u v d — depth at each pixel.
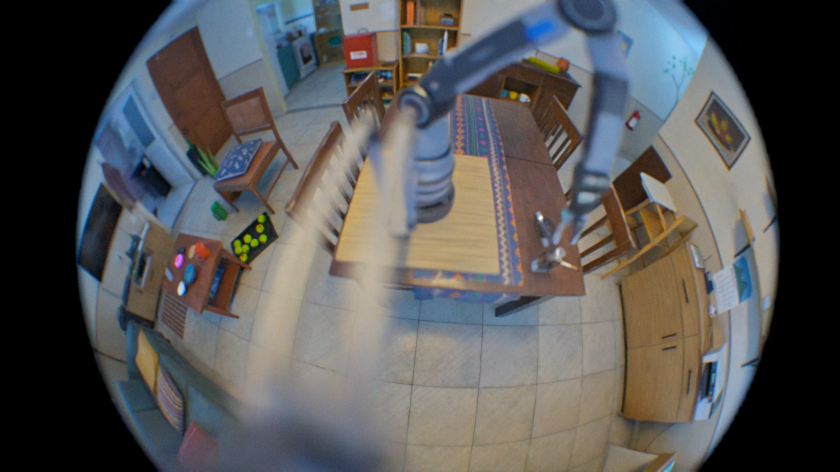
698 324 0.466
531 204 0.738
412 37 1.454
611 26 0.085
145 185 1.218
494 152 0.852
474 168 0.774
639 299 1.064
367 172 0.745
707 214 0.572
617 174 2.057
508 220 0.696
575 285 0.602
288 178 1.733
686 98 0.488
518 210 0.721
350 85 1.815
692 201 0.722
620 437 0.762
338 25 2.550
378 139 0.230
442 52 1.526
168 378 0.431
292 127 2.136
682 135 0.692
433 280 0.599
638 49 0.819
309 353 1.114
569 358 1.141
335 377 1.065
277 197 1.631
